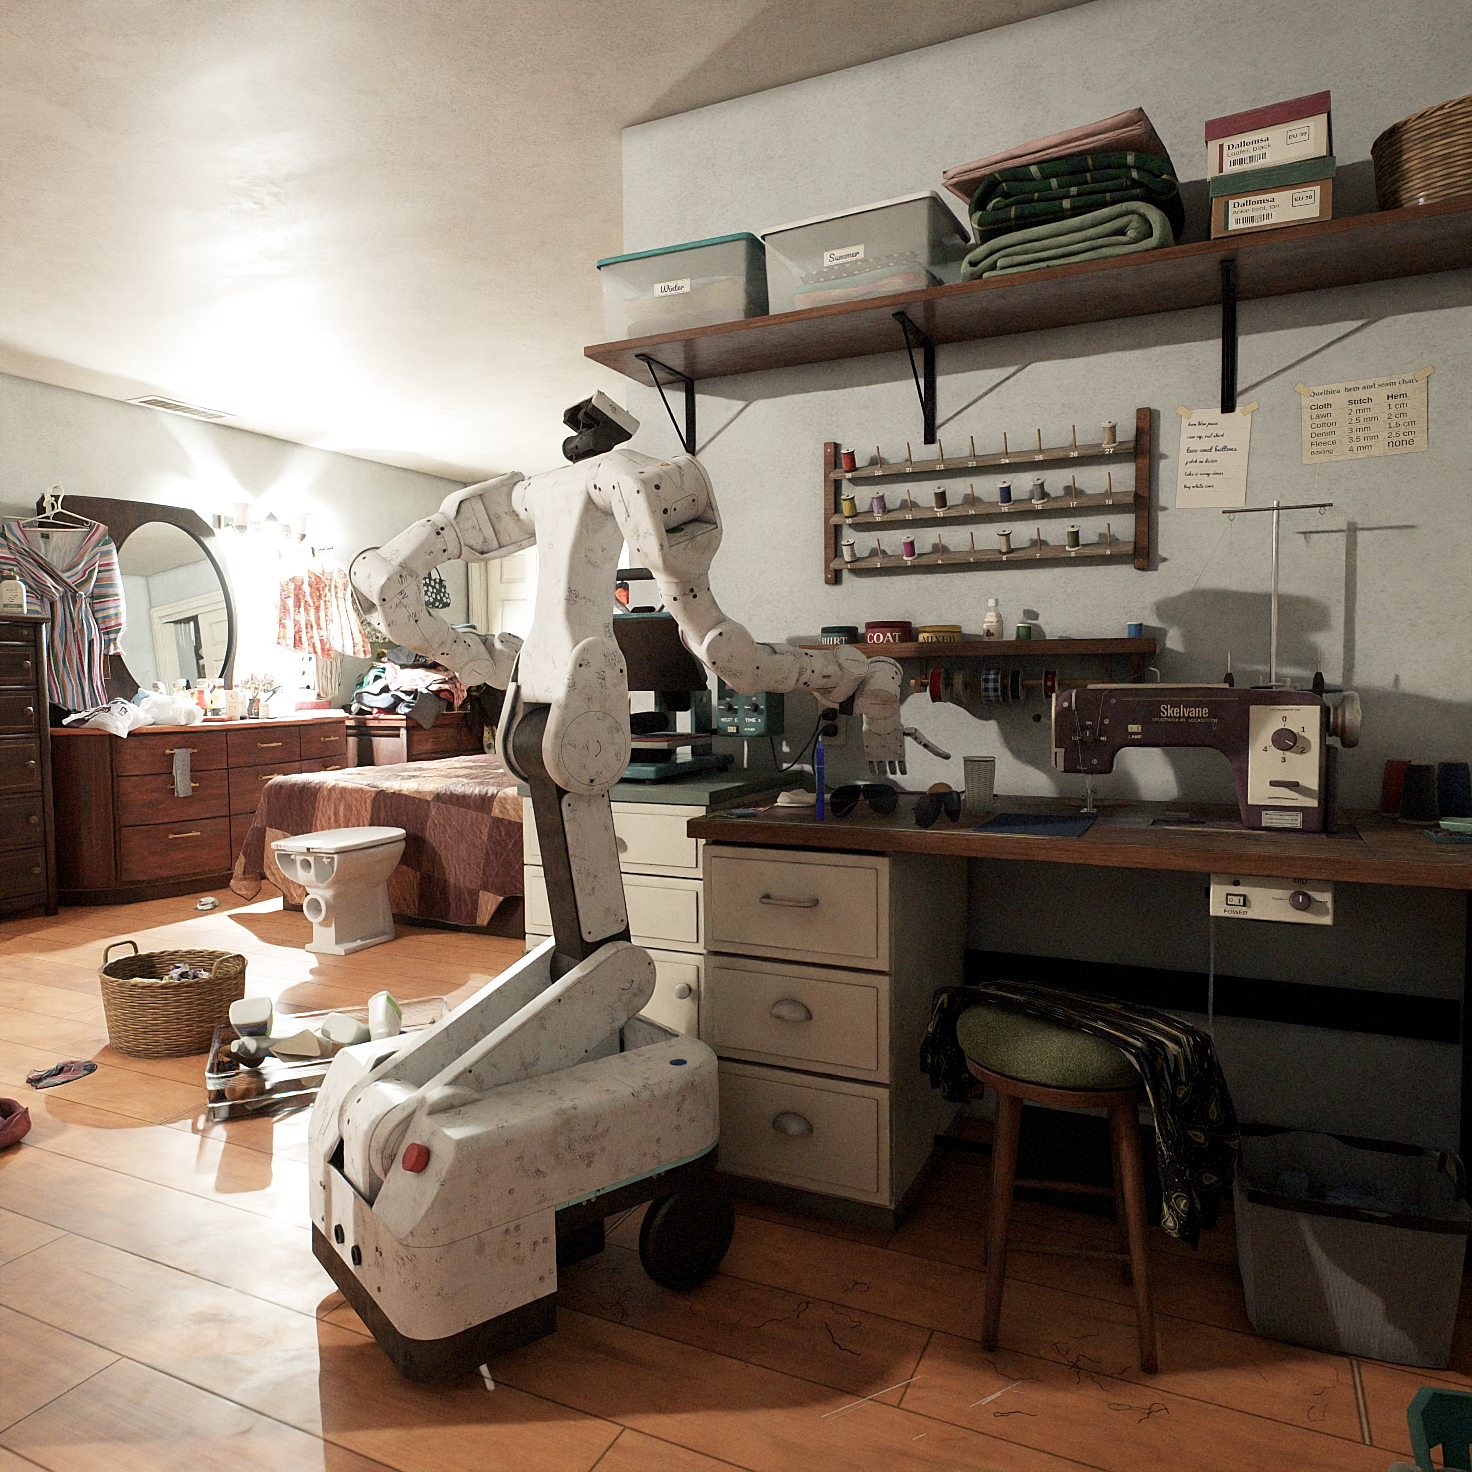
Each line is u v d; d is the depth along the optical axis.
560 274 3.678
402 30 2.279
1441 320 1.975
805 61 2.409
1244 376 2.121
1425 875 1.491
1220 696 1.810
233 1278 1.816
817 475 2.525
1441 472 1.988
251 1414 1.480
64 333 4.254
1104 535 2.253
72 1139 2.370
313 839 3.910
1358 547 2.053
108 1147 2.328
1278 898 1.603
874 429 2.458
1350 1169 1.787
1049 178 1.996
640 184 2.687
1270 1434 1.423
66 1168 2.230
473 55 2.373
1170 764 2.222
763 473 2.586
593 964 1.798
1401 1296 1.545
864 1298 1.740
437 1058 1.784
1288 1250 1.594
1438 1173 1.680
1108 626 2.260
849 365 2.476
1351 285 2.033
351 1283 1.653
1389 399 2.016
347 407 5.468
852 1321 1.679
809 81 2.479
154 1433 1.445
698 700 2.528
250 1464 1.386
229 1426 1.457
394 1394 1.519
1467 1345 1.605
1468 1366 1.557
